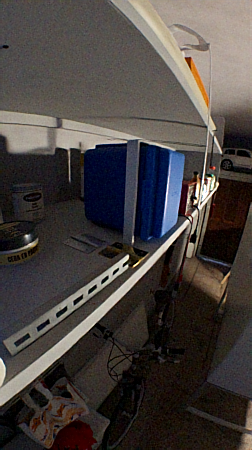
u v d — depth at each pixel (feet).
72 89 1.014
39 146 1.799
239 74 3.263
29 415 1.358
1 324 0.518
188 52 2.876
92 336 3.871
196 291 9.574
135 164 0.979
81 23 0.391
